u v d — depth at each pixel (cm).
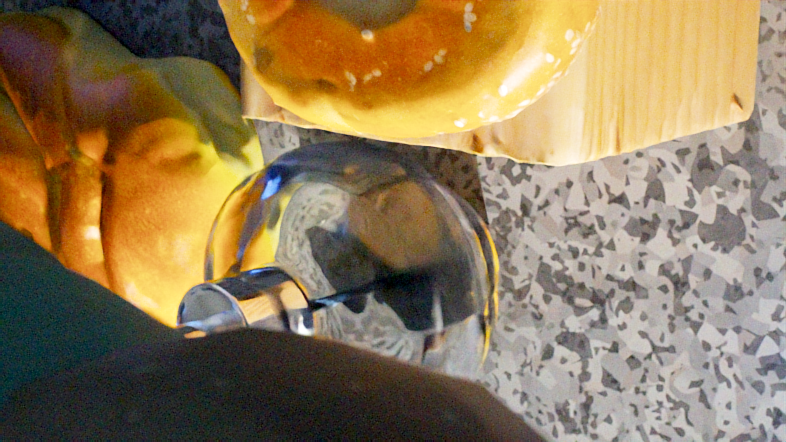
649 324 35.9
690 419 35.6
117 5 47.0
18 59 44.6
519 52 23.3
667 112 29.0
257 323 32.8
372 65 25.2
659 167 34.9
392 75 25.0
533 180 37.5
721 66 30.8
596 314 36.9
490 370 39.5
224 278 33.6
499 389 39.4
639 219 35.6
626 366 36.6
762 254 33.5
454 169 39.1
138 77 42.6
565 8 23.0
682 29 29.0
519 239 38.1
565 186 36.8
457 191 39.2
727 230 34.0
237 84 44.0
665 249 35.2
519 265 38.2
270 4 26.5
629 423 36.8
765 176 33.1
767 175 33.1
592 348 37.2
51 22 46.3
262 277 33.9
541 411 38.6
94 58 44.1
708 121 30.7
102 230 42.7
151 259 42.4
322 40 25.9
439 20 24.1
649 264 35.6
